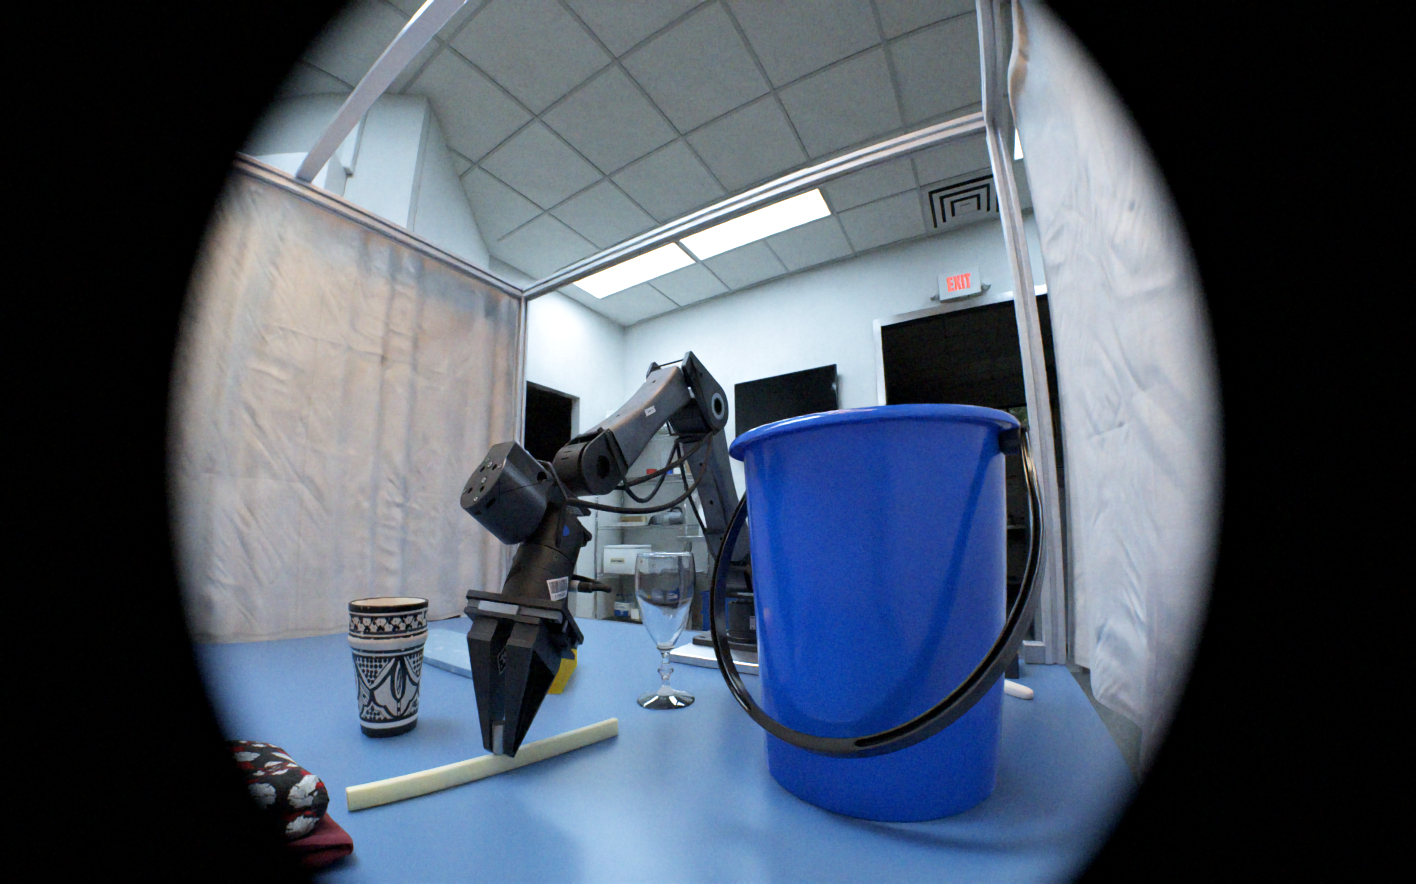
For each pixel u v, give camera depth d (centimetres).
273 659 67.2
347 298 98.1
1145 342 31.9
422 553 111.4
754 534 42.3
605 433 53.7
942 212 335.3
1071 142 47.0
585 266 125.4
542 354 429.6
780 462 38.2
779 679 38.2
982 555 33.5
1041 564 28.9
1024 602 28.7
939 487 32.9
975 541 33.3
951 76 223.0
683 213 342.6
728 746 45.9
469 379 126.6
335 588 92.1
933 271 362.0
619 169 296.9
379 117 220.9
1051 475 66.7
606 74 228.4
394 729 45.3
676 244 379.6
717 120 259.4
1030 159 63.8
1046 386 68.0
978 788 32.3
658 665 75.2
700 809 34.8
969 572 32.9
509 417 138.1
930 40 204.2
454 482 120.3
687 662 75.5
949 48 207.0
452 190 283.7
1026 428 34.6
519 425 133.9
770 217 347.2
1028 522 369.4
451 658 72.4
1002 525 35.6
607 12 195.6
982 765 32.6
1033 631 358.8
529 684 43.0
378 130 220.1
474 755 42.7
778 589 38.4
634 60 221.1
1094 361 50.2
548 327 437.9
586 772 40.5
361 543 98.0
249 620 77.2
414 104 226.9
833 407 388.0
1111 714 211.9
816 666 35.1
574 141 272.3
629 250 116.5
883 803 31.9
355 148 211.7
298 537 88.3
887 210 337.3
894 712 32.1
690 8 195.2
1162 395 30.3
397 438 106.9
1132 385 34.0
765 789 37.5
